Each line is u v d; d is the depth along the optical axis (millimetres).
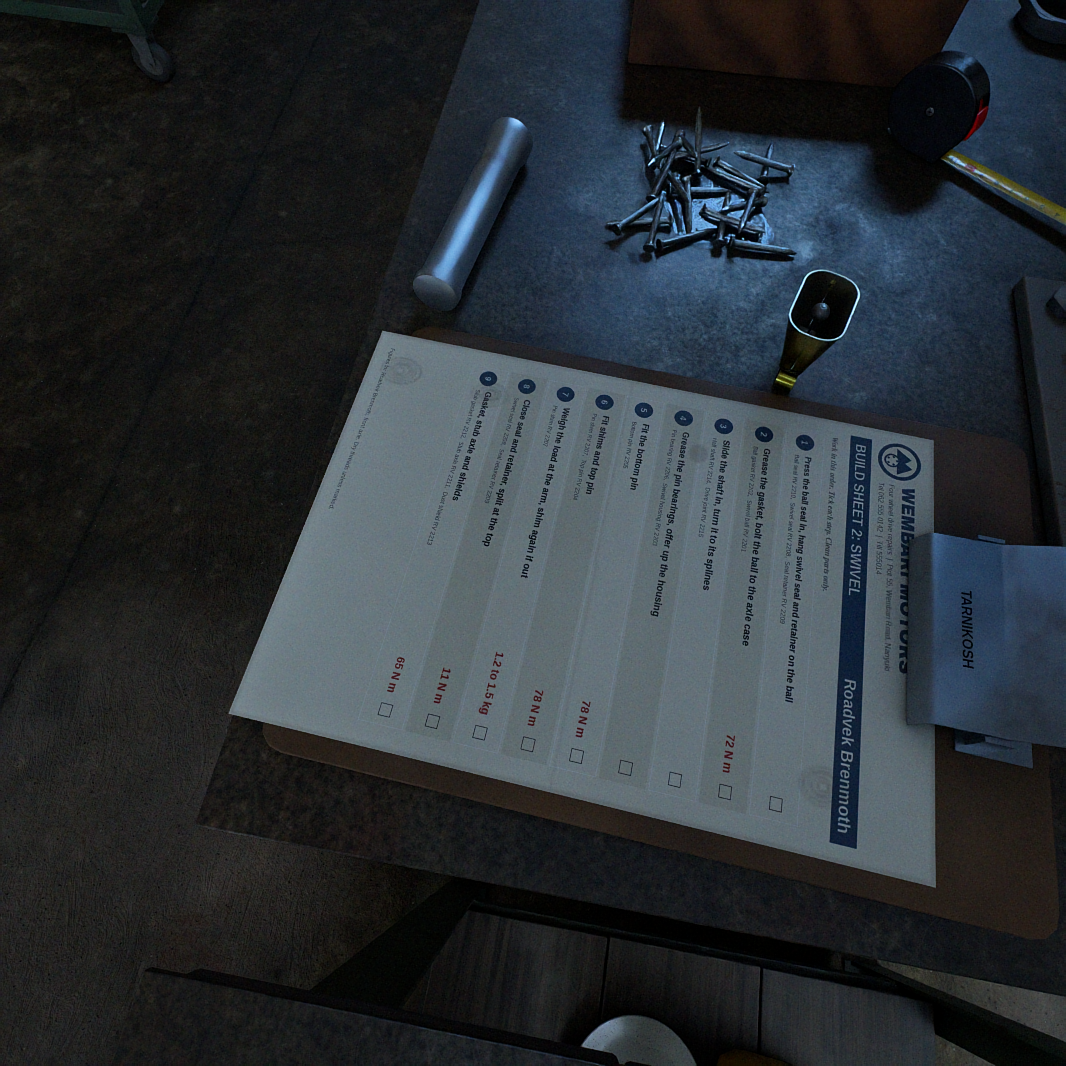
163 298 1490
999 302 390
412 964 477
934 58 400
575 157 431
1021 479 341
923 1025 854
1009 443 349
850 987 869
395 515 327
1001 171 433
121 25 1620
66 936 1013
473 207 379
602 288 389
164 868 1050
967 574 305
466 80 459
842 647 305
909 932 264
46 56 1802
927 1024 855
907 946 262
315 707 291
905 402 362
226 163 1658
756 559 321
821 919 265
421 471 337
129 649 1183
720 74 466
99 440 1347
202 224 1578
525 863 271
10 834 1065
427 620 307
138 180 1630
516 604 310
